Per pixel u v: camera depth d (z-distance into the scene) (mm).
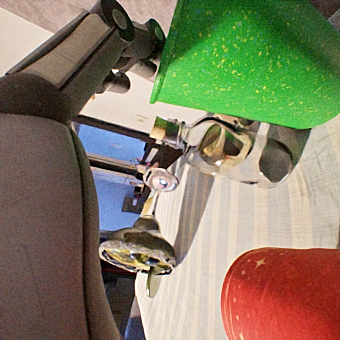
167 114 1043
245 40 69
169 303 277
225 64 73
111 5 51
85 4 421
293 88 84
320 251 57
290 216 117
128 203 4169
